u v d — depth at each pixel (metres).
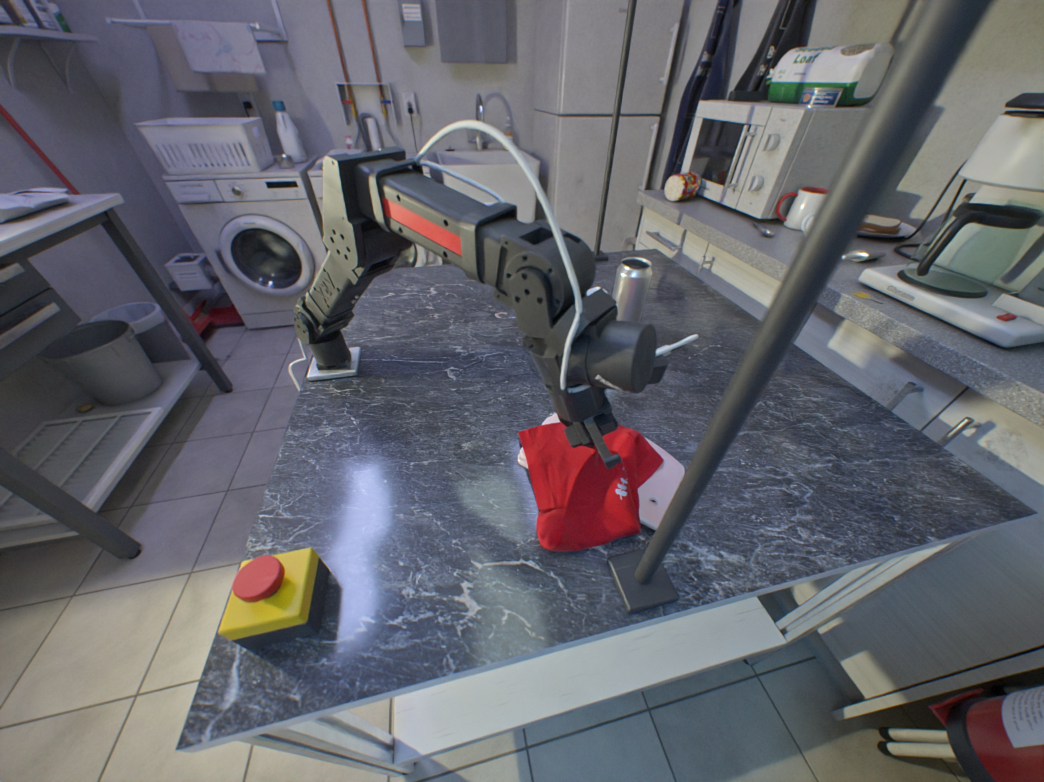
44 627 1.078
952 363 0.591
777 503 0.494
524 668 0.822
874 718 0.943
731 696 0.973
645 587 0.399
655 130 2.048
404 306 0.907
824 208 0.156
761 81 1.431
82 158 1.812
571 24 1.729
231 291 2.157
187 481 1.470
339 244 0.411
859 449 0.568
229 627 0.329
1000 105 0.898
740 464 0.544
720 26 1.599
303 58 2.059
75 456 1.293
